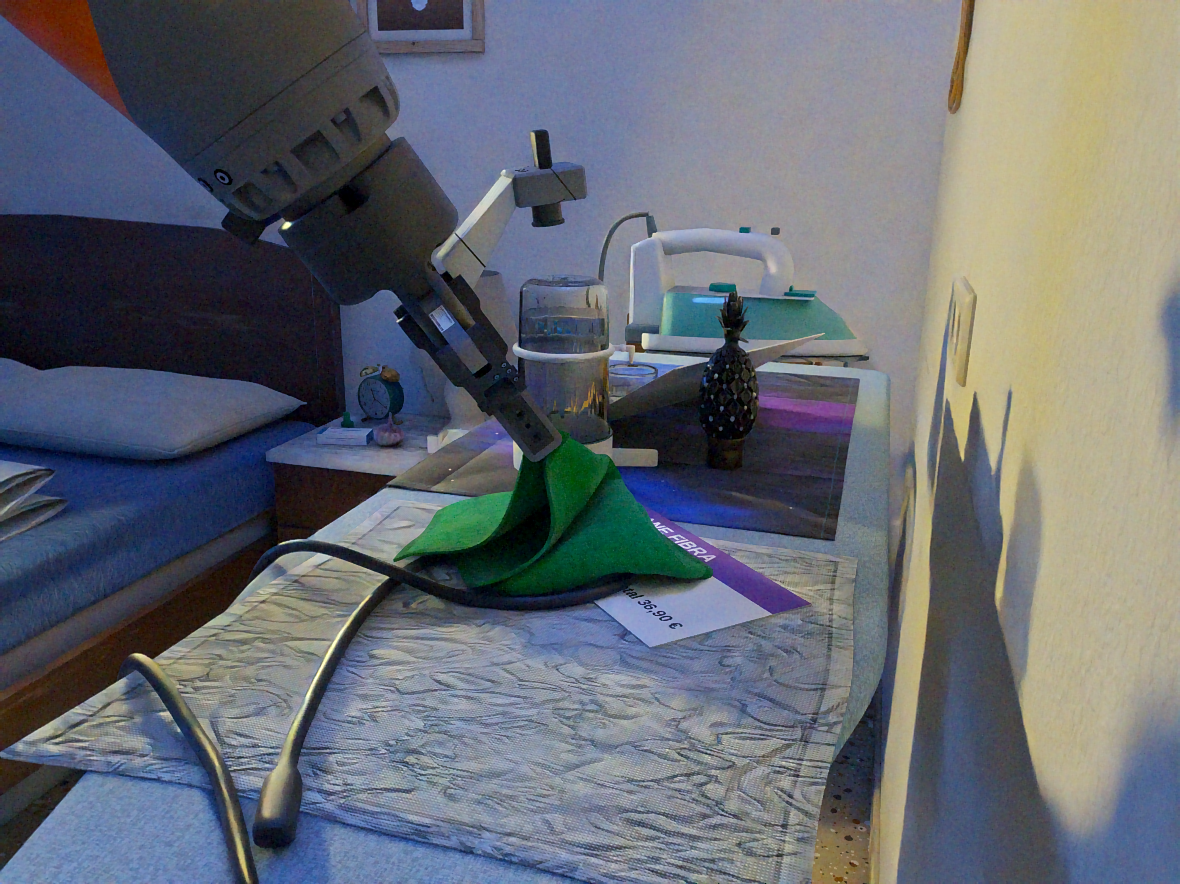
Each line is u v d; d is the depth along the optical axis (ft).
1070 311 1.394
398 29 6.329
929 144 5.639
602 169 6.225
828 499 2.162
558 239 6.433
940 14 5.450
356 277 1.460
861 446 2.576
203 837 1.077
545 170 1.533
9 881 1.012
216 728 1.273
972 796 1.894
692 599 1.651
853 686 1.403
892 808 4.275
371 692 1.363
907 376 6.019
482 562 1.770
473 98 6.346
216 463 6.111
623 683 1.396
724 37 5.805
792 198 5.936
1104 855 0.966
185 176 7.124
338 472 5.981
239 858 1.007
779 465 2.397
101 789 1.155
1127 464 1.014
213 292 7.143
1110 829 0.953
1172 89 0.994
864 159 5.760
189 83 1.270
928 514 3.785
